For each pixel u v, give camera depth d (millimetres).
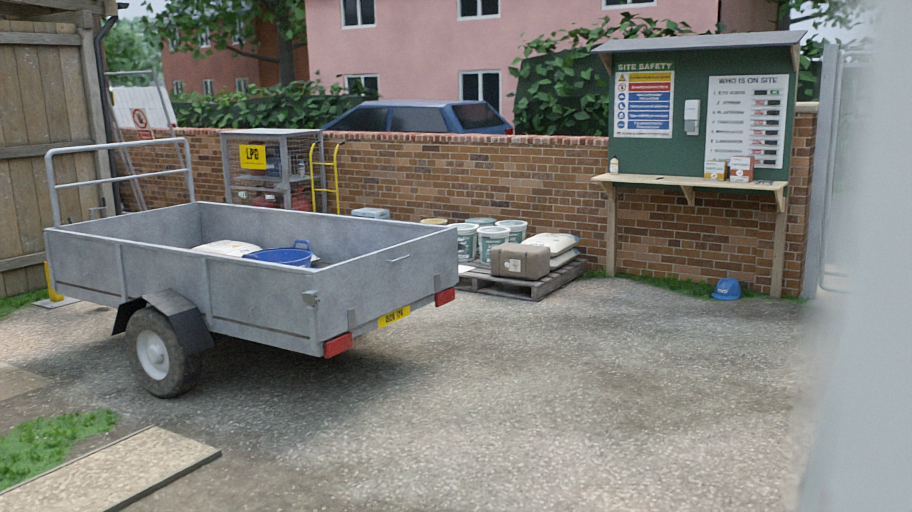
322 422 3975
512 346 5032
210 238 6017
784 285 5999
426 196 7840
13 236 6511
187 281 4270
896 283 194
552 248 6309
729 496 3185
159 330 4170
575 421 3914
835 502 215
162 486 3363
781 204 5746
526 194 7185
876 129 190
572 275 6549
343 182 8433
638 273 6726
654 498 3184
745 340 5036
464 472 3433
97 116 6958
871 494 208
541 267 6083
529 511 3112
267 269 3877
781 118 5632
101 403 4282
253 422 3995
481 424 3906
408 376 4565
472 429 3853
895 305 195
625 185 6424
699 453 3552
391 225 4962
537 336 5215
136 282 4550
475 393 4294
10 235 6489
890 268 194
